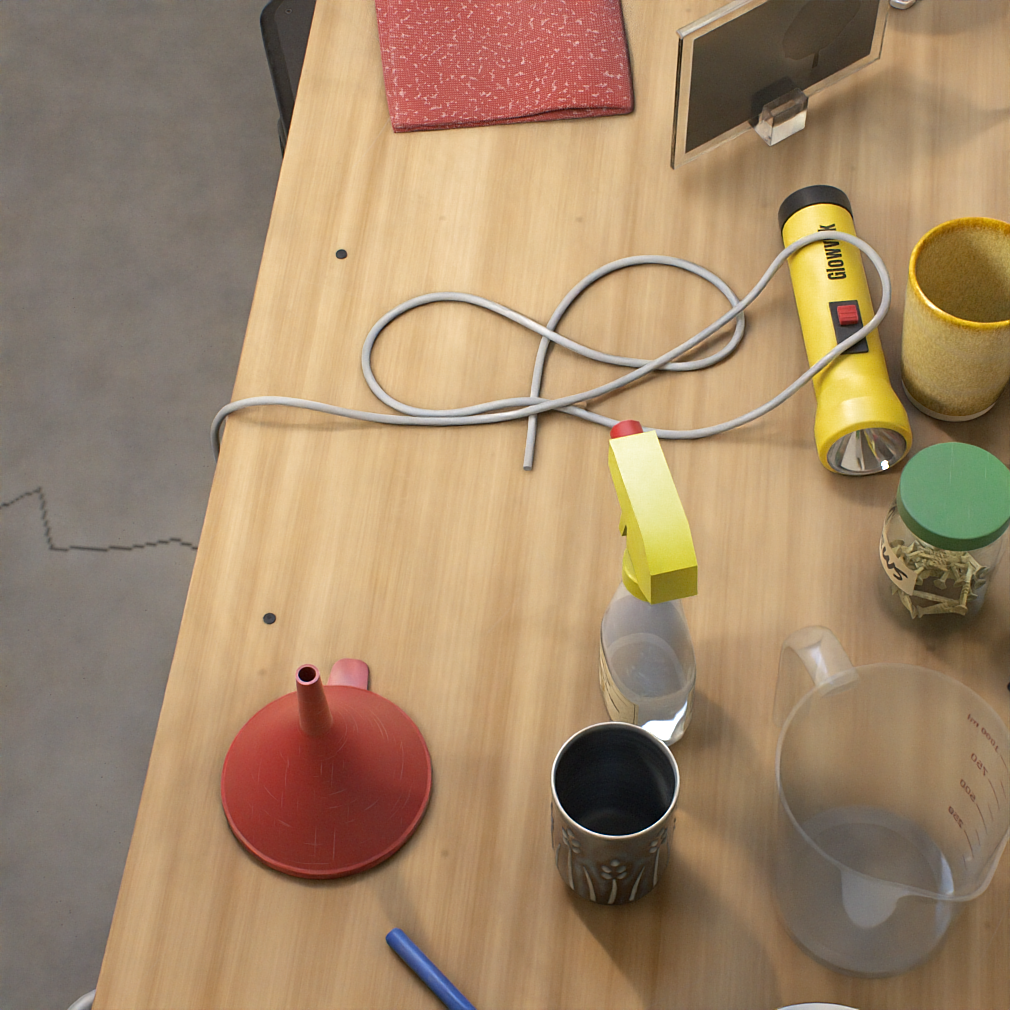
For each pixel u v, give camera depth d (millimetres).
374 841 1210
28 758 2225
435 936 1199
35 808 2197
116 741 2236
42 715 2250
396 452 1362
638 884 1179
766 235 1456
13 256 2554
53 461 2410
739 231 1457
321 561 1321
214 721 1264
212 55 2720
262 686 1276
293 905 1207
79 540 2358
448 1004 1171
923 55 1539
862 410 1317
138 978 1185
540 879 1216
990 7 1563
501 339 1408
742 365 1400
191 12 2756
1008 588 1318
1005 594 1315
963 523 1215
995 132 1504
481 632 1297
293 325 1412
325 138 1493
